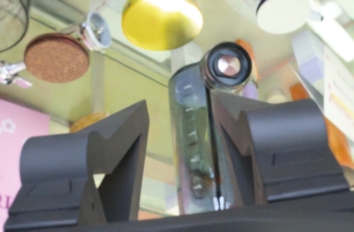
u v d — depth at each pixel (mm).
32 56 430
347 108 532
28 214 104
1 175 503
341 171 100
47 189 112
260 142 111
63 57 436
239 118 125
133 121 164
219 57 477
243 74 486
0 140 523
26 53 427
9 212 105
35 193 111
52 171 115
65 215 102
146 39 431
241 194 146
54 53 430
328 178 99
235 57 479
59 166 115
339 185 96
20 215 105
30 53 427
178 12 404
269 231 73
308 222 73
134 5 394
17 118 554
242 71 487
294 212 74
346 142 616
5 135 531
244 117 117
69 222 100
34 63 439
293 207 93
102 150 128
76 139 118
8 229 101
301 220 72
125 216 147
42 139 120
